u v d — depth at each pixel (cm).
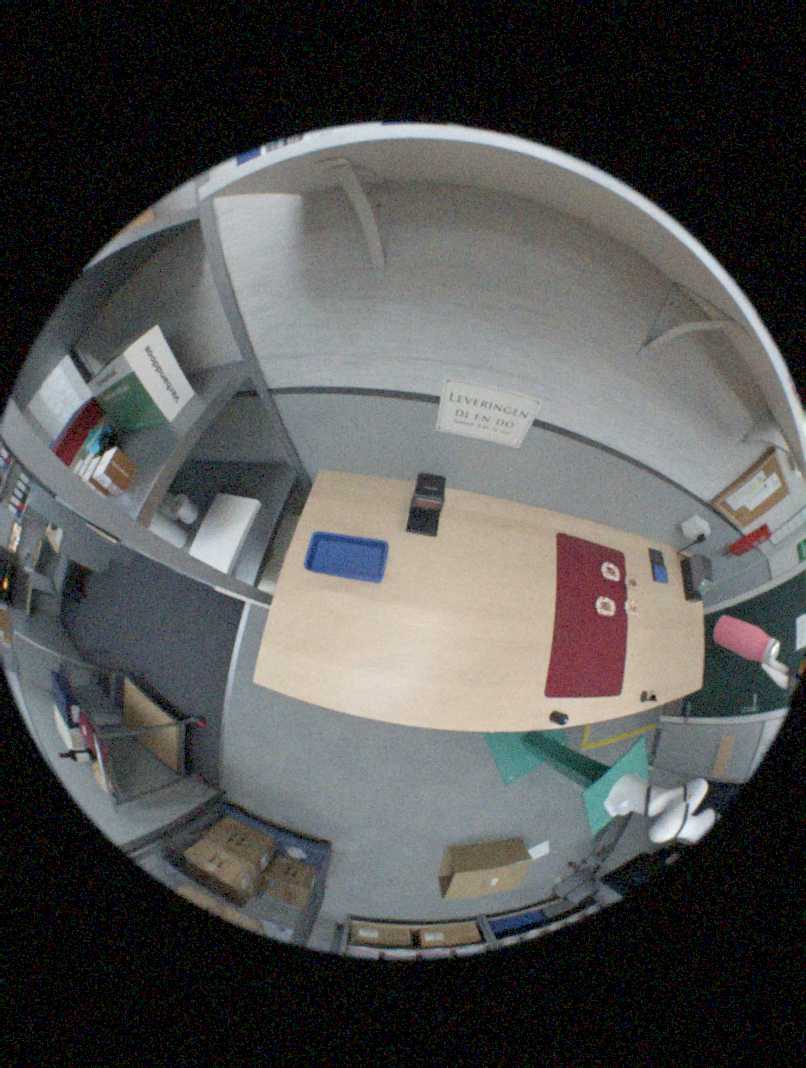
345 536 63.6
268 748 107.5
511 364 36.0
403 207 12.6
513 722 49.4
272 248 17.5
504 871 47.2
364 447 65.7
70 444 18.8
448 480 72.8
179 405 31.9
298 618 59.1
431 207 12.3
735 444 20.6
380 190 9.4
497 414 47.3
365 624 59.3
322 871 45.4
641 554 68.9
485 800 96.8
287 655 55.1
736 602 64.7
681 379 20.9
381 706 51.4
